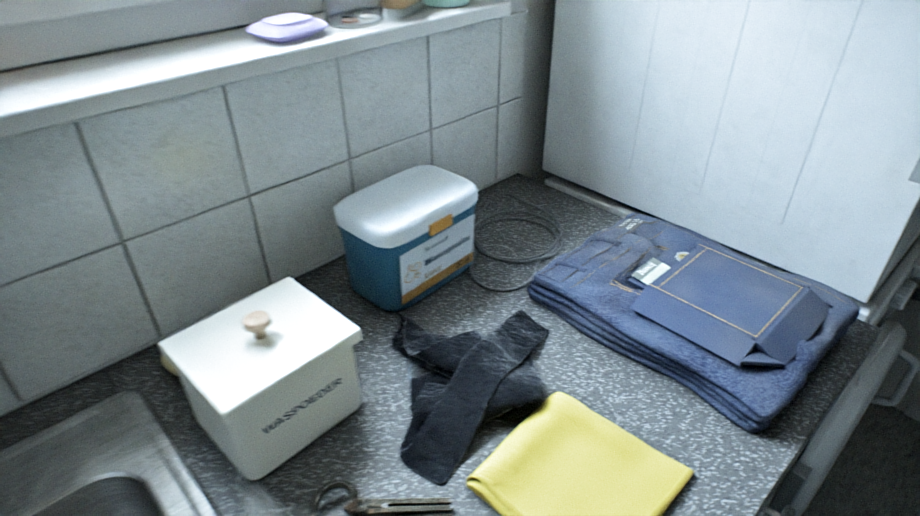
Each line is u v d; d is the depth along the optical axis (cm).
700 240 81.9
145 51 64.7
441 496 55.0
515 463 56.4
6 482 56.4
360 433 61.1
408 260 72.9
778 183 77.8
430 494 55.2
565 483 55.3
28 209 57.0
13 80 56.7
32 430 61.8
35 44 60.0
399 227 69.7
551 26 100.9
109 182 61.1
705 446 59.3
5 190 55.1
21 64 59.9
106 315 66.8
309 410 57.4
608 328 69.7
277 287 63.3
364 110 79.9
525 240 91.2
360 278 77.4
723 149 81.6
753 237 83.5
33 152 55.4
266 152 72.3
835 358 69.3
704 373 63.1
